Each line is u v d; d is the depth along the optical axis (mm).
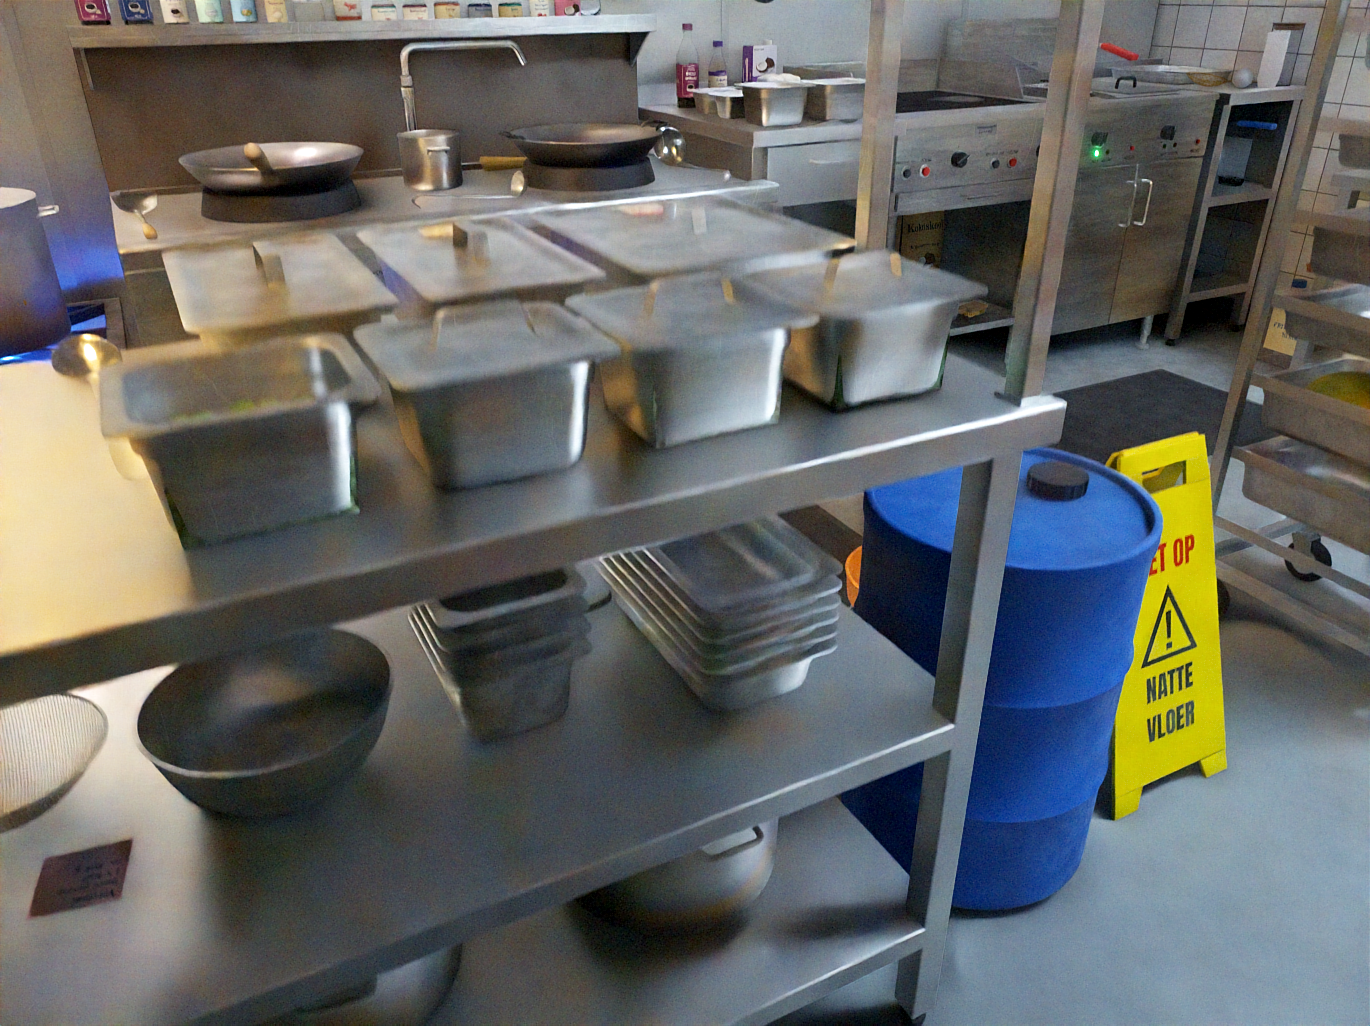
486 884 943
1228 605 2217
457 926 915
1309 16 3653
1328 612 2288
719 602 1059
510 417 782
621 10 3184
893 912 1311
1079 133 856
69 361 1046
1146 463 1627
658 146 2970
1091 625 1318
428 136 2690
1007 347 3597
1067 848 1528
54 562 707
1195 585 1723
